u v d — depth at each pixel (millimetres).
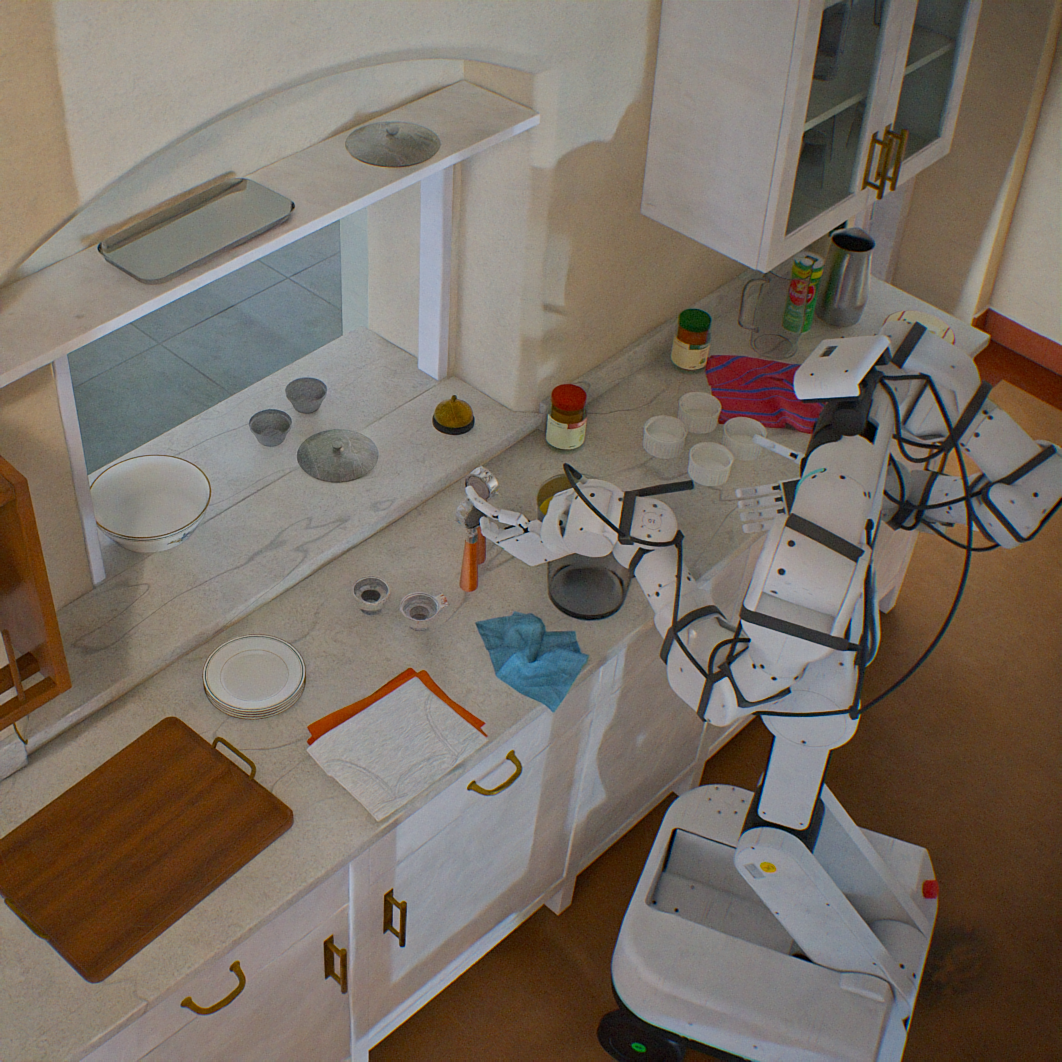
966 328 3139
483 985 2981
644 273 2924
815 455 1912
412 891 2500
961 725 3405
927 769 3314
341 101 2388
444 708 2391
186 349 4741
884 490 2128
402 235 2898
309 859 2196
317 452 2818
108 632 2507
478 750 2336
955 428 2021
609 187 2681
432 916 2622
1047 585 3738
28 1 1667
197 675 2490
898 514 2260
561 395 2817
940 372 2007
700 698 2030
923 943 2584
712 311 3168
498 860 2696
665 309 3058
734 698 1982
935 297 4600
